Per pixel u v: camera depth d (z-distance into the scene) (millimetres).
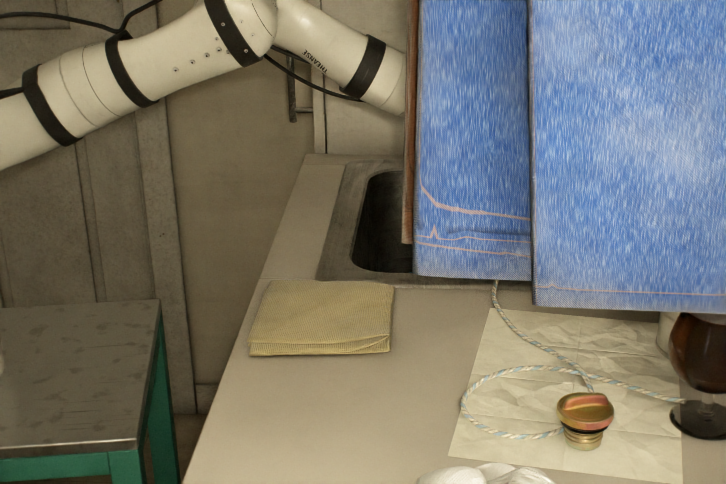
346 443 1040
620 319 1247
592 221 760
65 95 1203
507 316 1259
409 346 1203
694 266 767
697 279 771
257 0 1156
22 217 2571
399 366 1165
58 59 1219
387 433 1053
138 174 2498
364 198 1599
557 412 1018
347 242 1449
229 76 2370
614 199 752
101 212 2546
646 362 1160
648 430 1047
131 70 1188
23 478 1291
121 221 2551
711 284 771
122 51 1185
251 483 987
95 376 1408
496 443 1034
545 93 726
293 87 1764
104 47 1196
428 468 1001
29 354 1463
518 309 1274
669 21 698
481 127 783
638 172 742
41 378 1406
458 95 775
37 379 1404
